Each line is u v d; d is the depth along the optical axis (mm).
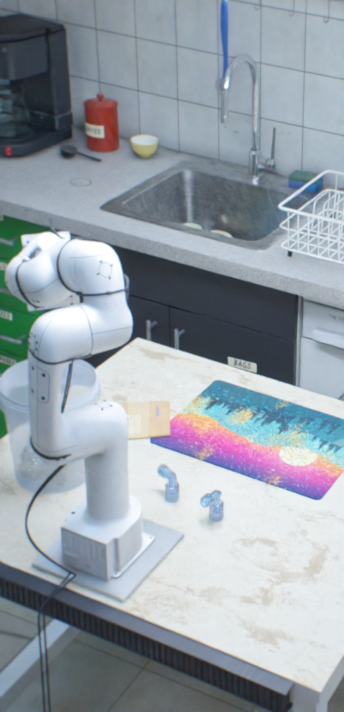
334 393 2993
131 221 3078
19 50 3324
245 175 3433
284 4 3250
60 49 3474
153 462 2393
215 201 3448
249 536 2194
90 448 1971
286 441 2483
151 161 3494
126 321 1891
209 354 3089
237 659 1914
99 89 3636
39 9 3622
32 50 3369
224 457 2416
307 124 3358
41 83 3504
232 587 2064
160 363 2758
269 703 1878
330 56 3247
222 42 3307
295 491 2324
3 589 2082
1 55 3306
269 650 1931
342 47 3221
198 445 2451
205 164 3494
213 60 3417
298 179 3341
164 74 3510
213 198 3448
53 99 3504
